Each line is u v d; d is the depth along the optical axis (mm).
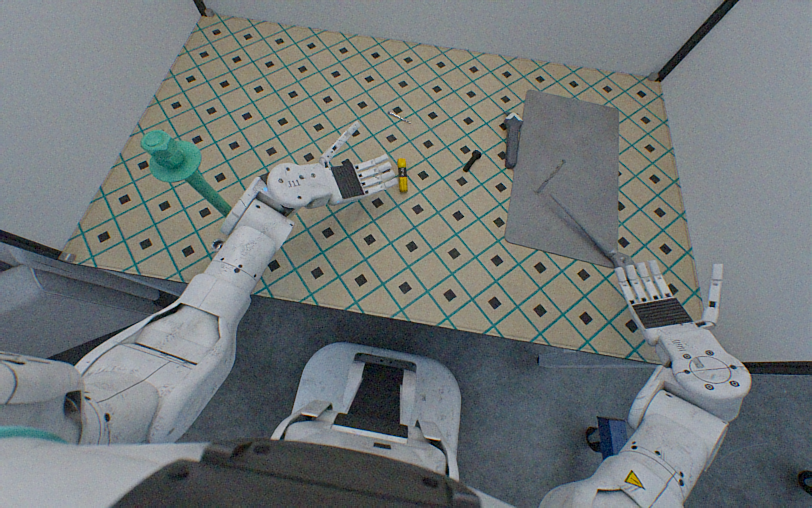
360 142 855
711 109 779
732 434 1281
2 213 604
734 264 664
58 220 702
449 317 692
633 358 673
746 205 660
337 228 761
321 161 644
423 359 993
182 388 350
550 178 745
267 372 1312
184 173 451
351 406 583
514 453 1234
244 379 1300
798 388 1352
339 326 1388
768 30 674
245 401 1271
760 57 681
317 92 914
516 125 845
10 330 900
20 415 157
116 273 822
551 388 1323
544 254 753
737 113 712
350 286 710
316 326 1385
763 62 673
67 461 98
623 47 911
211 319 435
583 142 872
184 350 406
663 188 830
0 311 818
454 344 1375
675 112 892
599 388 1328
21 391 151
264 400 1274
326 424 420
